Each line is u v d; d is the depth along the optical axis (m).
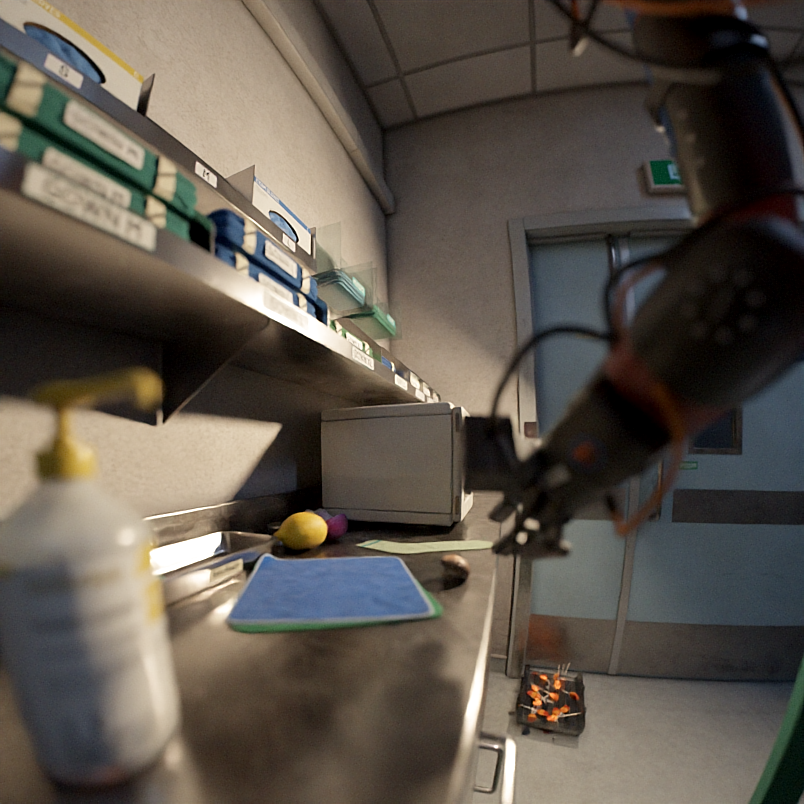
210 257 0.325
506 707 1.355
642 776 0.891
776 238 0.110
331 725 0.217
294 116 0.851
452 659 0.294
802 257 0.105
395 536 0.777
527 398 1.448
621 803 0.813
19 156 0.154
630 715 1.188
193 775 0.169
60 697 0.142
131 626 0.170
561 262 1.421
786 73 0.717
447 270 1.536
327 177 1.058
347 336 0.674
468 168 1.435
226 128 0.625
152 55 0.426
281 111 0.792
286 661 0.296
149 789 0.155
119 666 0.162
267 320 0.464
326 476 0.914
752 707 1.045
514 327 1.449
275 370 0.776
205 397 0.660
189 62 0.498
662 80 0.172
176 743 0.192
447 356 1.578
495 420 0.271
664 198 1.122
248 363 0.705
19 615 0.136
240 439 0.758
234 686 0.257
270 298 0.420
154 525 0.534
